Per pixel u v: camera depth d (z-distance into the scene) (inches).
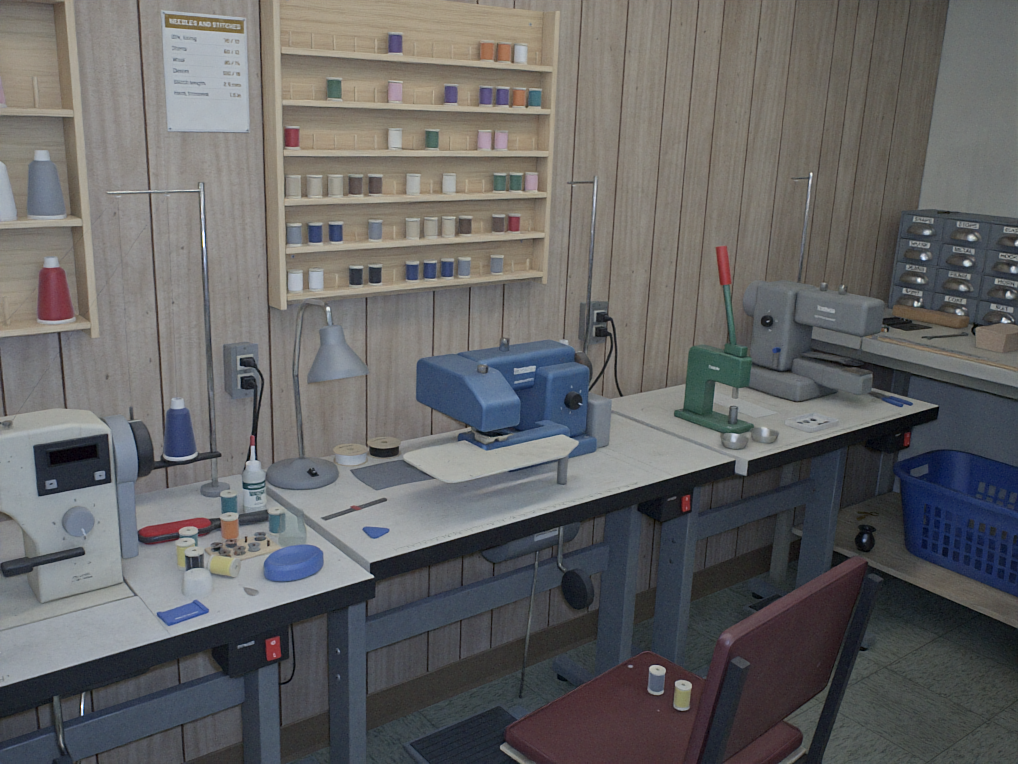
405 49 80.50
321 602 60.85
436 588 97.18
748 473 87.41
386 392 87.97
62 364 70.31
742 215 112.27
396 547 67.22
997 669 110.75
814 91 114.91
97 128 67.95
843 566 61.51
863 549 120.90
